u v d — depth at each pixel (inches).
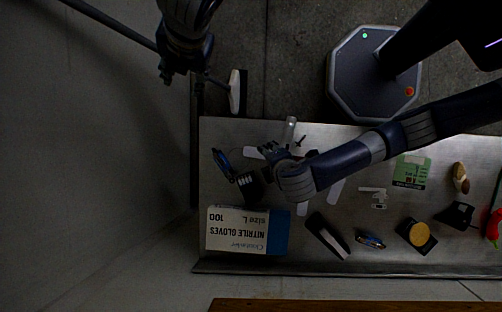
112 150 32.58
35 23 21.83
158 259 37.47
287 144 33.77
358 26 56.96
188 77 56.40
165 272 33.98
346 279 35.16
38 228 23.04
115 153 33.19
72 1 22.41
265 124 34.57
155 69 42.14
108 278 31.23
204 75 24.06
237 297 29.56
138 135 38.26
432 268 38.11
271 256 37.49
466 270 38.04
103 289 29.33
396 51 51.00
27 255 22.14
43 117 23.01
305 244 37.53
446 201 37.89
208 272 34.00
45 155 23.39
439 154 36.72
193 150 59.54
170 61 19.51
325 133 35.26
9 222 20.54
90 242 29.49
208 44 19.81
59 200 25.10
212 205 34.74
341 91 58.78
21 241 21.57
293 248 37.51
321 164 23.00
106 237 32.21
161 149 45.74
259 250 34.57
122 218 35.33
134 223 38.32
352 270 36.12
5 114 19.86
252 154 34.63
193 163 60.00
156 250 40.40
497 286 35.42
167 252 39.95
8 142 20.18
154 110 42.55
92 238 29.79
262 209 35.63
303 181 22.24
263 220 33.97
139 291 29.42
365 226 37.68
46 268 24.02
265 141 34.92
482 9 21.23
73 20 25.67
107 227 32.31
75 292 27.02
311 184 22.81
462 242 39.08
